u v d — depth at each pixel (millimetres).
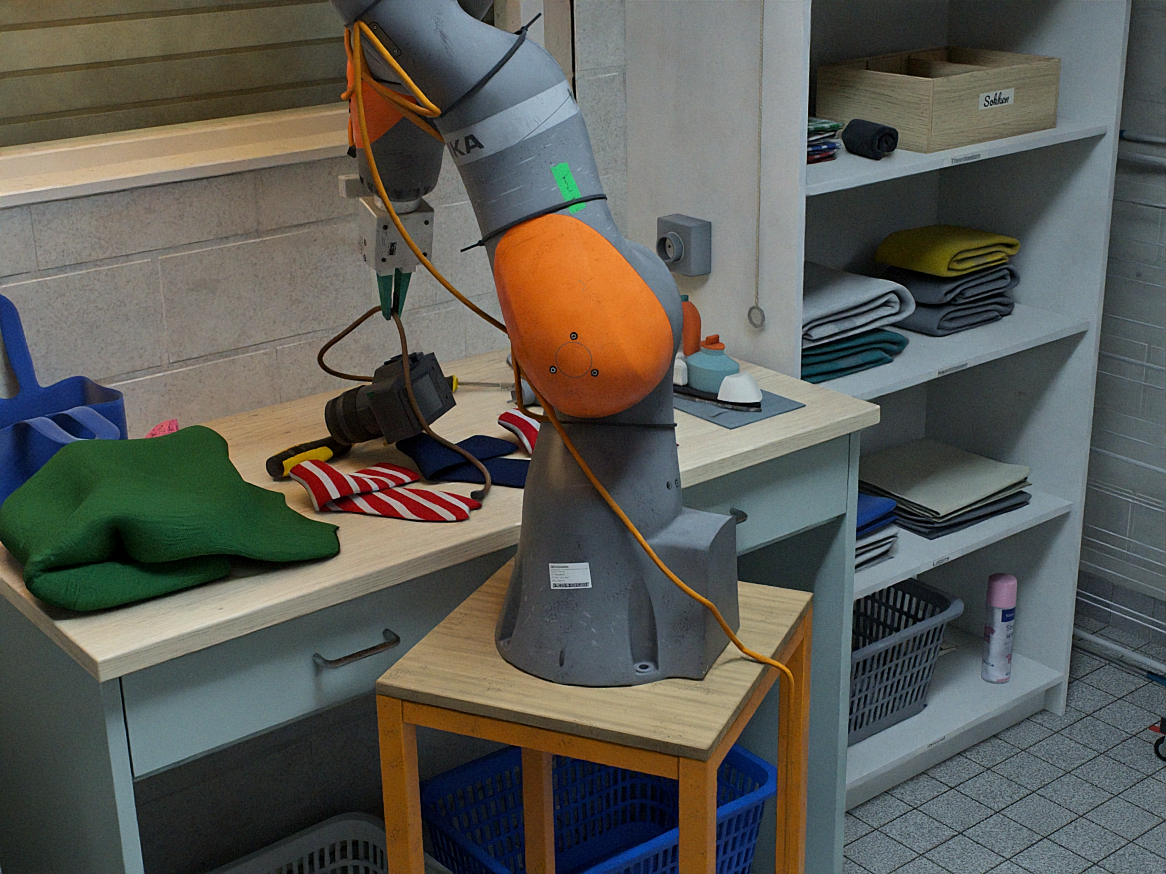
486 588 1969
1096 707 3389
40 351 2243
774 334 2606
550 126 1617
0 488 2094
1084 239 3048
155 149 2353
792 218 2515
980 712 3189
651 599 1742
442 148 2025
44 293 2225
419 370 2200
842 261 3169
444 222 2595
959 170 3235
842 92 2845
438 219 2587
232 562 1961
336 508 2095
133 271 2295
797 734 1979
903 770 3134
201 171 2313
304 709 1959
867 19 3038
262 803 2672
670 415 1783
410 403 2153
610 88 2729
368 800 2811
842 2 2987
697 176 2660
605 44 2699
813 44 2969
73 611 1848
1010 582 3223
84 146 2290
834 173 2605
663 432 1767
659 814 2950
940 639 3132
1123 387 3555
